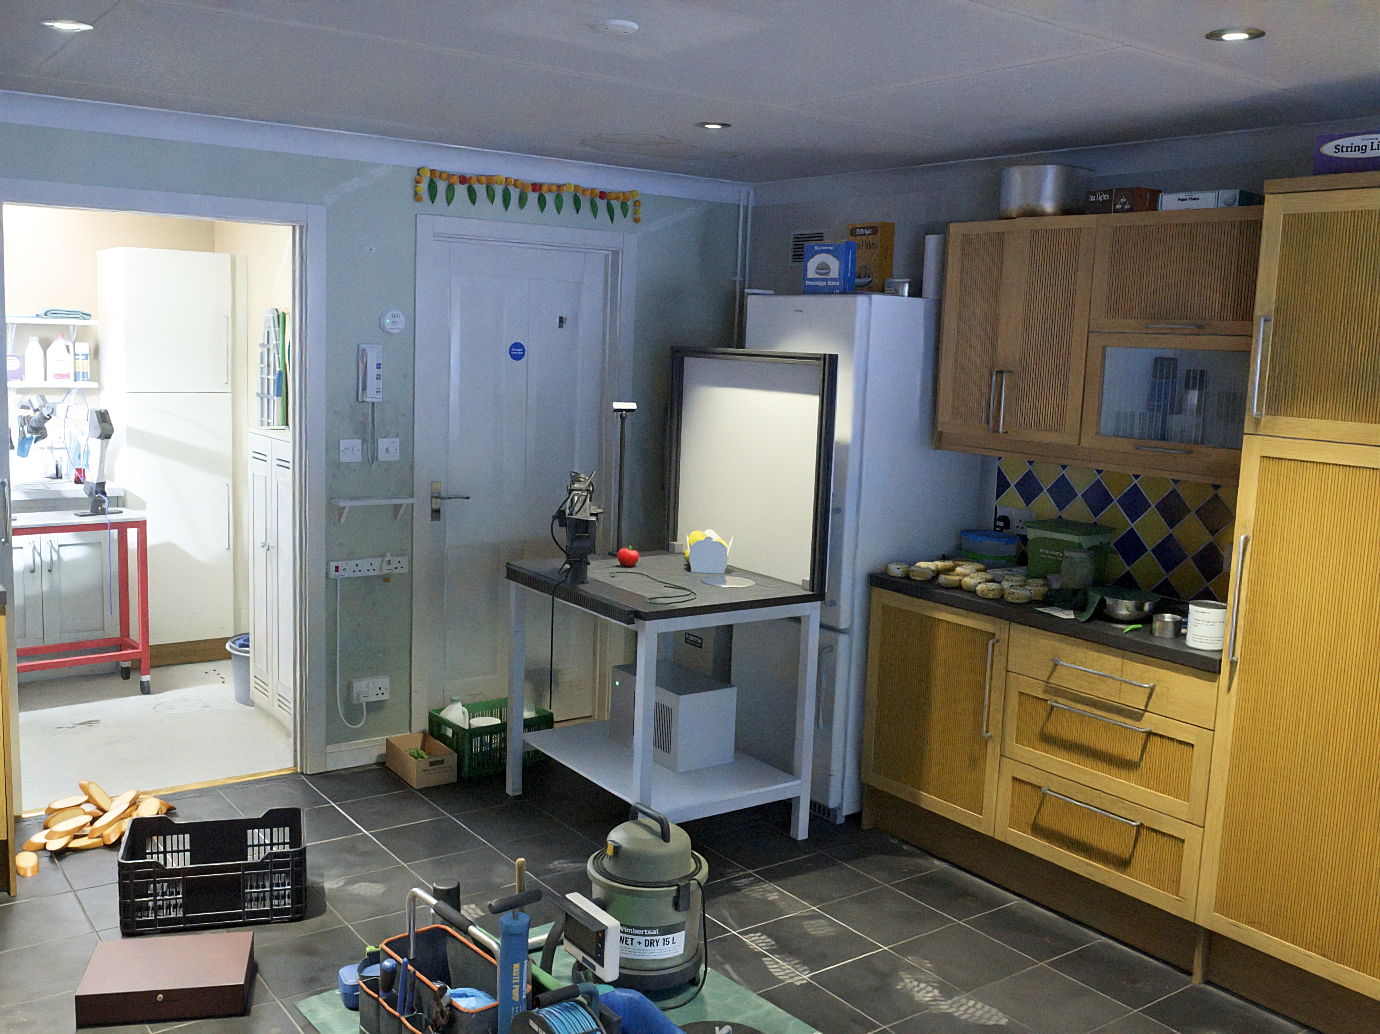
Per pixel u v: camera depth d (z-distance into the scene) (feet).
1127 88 10.641
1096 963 11.664
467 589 17.163
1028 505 14.967
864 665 14.672
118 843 13.470
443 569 16.901
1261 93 10.578
